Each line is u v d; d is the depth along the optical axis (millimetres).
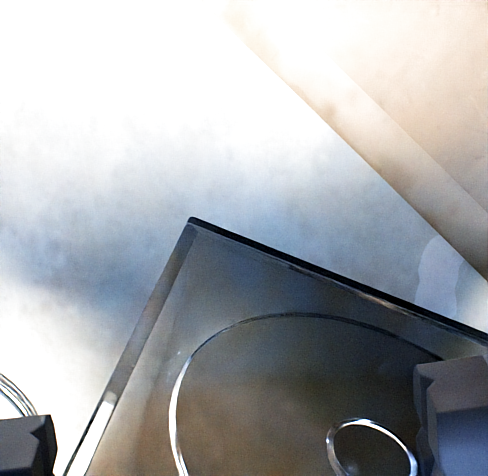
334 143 178
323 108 176
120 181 188
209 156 183
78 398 208
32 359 206
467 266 182
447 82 170
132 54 179
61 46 180
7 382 208
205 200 186
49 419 148
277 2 170
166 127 183
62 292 199
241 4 172
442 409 136
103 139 186
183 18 175
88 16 178
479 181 175
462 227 178
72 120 185
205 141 182
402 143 175
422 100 172
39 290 200
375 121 175
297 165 181
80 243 194
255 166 182
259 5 171
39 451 139
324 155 179
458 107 171
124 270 195
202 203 187
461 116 172
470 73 169
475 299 184
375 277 186
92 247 194
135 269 194
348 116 175
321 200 183
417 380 148
